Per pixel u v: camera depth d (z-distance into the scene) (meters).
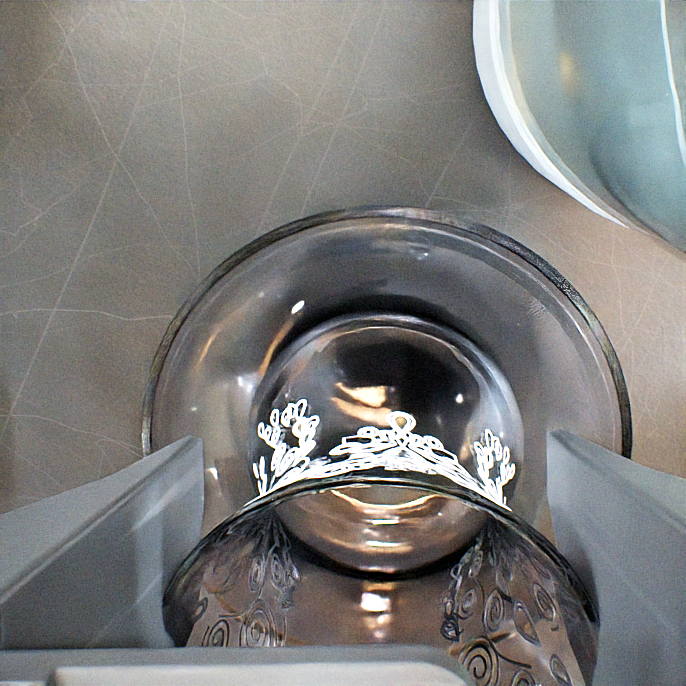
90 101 0.201
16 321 0.215
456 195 0.202
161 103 0.200
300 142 0.201
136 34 0.197
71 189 0.206
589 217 0.202
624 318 0.207
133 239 0.208
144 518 0.109
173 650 0.061
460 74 0.196
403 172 0.201
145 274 0.210
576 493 0.122
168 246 0.208
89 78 0.200
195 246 0.208
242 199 0.205
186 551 0.127
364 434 0.145
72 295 0.213
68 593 0.085
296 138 0.201
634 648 0.100
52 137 0.203
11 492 0.226
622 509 0.103
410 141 0.200
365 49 0.195
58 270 0.211
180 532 0.124
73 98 0.201
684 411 0.212
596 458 0.117
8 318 0.215
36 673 0.058
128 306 0.213
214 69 0.198
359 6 0.193
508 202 0.202
